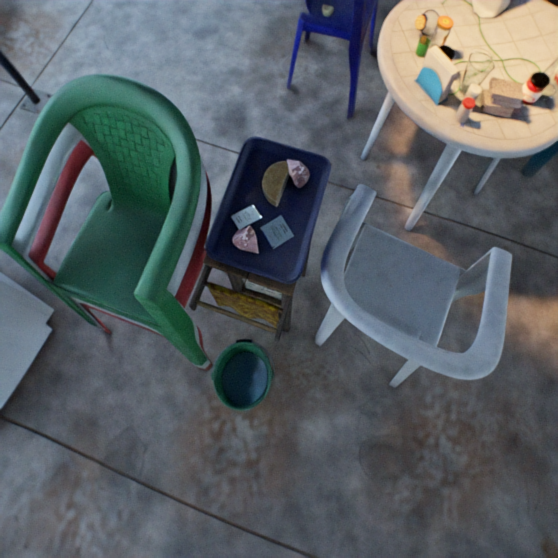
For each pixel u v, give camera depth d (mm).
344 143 2069
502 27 1399
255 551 1400
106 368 1637
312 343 1680
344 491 1477
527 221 1907
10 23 2381
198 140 2075
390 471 1503
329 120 2124
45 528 1423
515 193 1966
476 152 1227
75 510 1440
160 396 1598
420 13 1421
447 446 1535
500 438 1544
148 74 2240
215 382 1431
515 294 1768
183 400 1593
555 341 1689
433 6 1437
